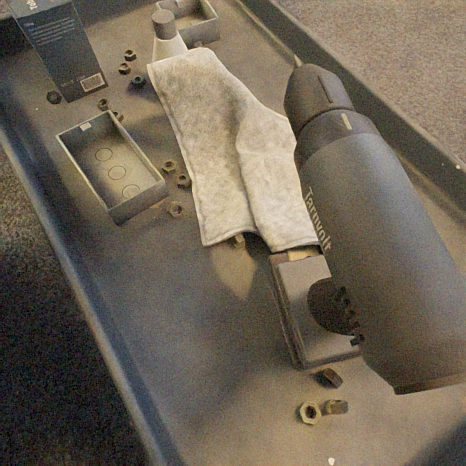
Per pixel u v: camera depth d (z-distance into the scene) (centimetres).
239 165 45.4
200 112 42.8
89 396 48.3
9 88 53.2
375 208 18.2
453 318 15.8
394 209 18.1
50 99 50.8
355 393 35.0
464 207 43.0
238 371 36.0
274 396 35.0
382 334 16.6
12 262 56.8
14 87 53.3
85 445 46.0
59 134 45.0
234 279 40.1
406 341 15.9
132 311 38.7
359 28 79.8
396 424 33.9
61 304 53.8
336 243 19.1
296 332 32.2
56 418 47.4
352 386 35.3
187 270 40.7
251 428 33.8
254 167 41.7
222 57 55.8
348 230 18.6
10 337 51.9
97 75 51.1
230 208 42.1
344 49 77.0
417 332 15.8
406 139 45.1
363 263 17.8
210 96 41.3
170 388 35.4
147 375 35.9
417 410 34.4
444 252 17.7
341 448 33.1
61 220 43.3
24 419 47.4
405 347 15.9
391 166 19.6
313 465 32.6
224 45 56.9
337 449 33.1
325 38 78.6
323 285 28.9
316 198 20.5
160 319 38.3
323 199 20.0
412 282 16.5
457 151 65.0
